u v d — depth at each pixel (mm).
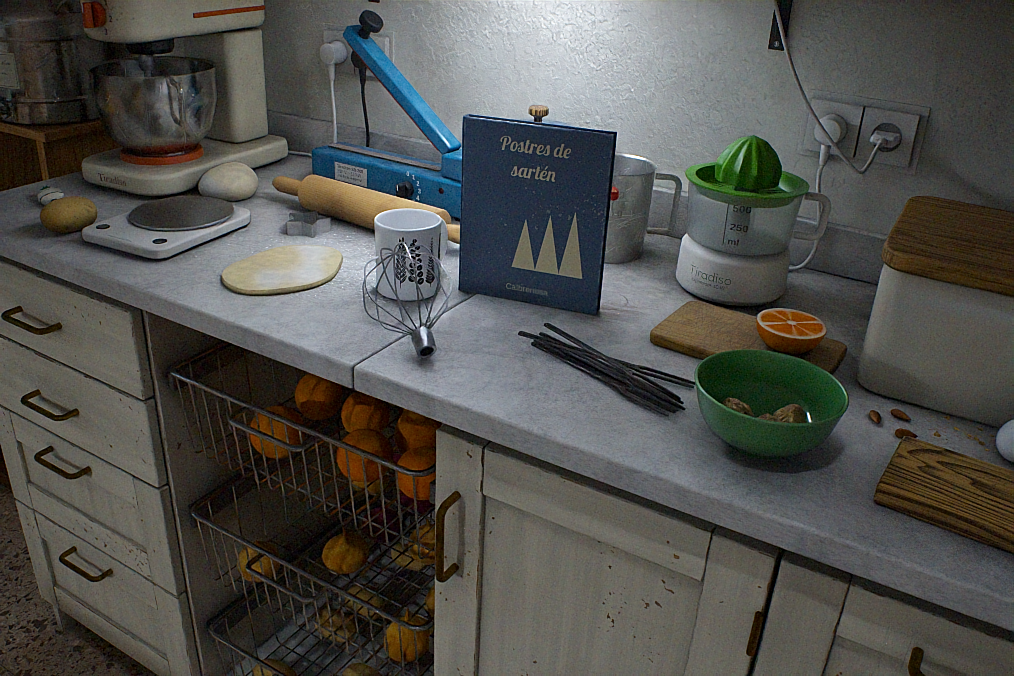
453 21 1417
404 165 1399
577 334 1015
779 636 792
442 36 1438
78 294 1198
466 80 1445
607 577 888
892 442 834
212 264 1156
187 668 1443
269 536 1521
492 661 1032
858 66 1128
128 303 1099
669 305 1102
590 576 899
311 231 1257
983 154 1088
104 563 1465
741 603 801
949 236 905
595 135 972
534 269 1065
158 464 1262
